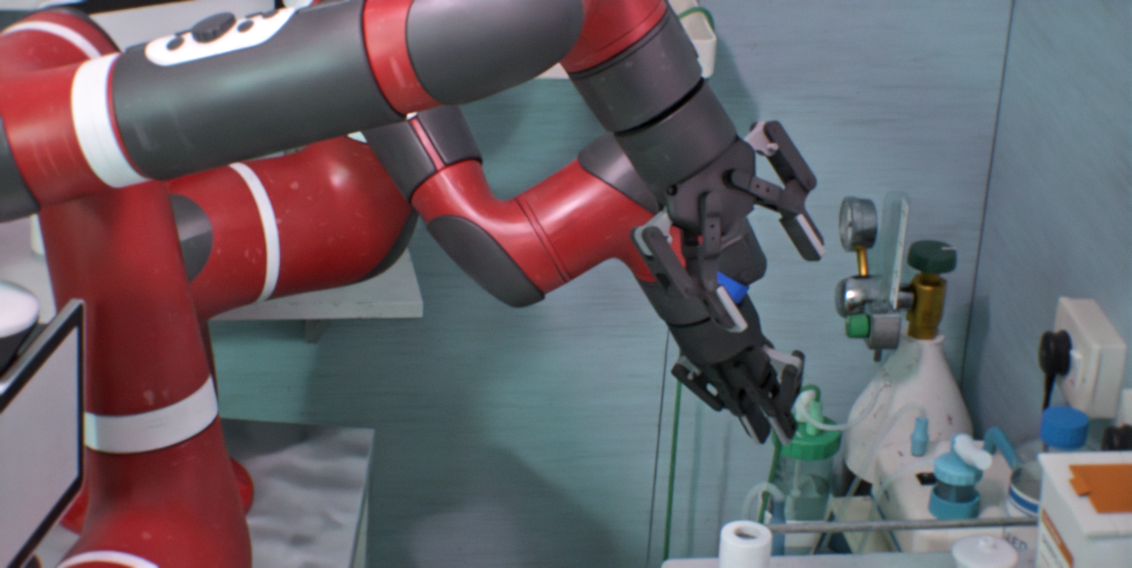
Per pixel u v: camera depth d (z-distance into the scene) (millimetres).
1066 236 3214
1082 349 3065
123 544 2272
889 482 3105
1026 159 3338
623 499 3575
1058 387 3244
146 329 2284
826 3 3341
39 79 2057
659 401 3525
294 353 3422
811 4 3338
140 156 2022
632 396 3517
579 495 3563
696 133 2097
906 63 3388
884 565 2793
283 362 3425
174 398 2308
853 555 2806
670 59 2083
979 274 3506
